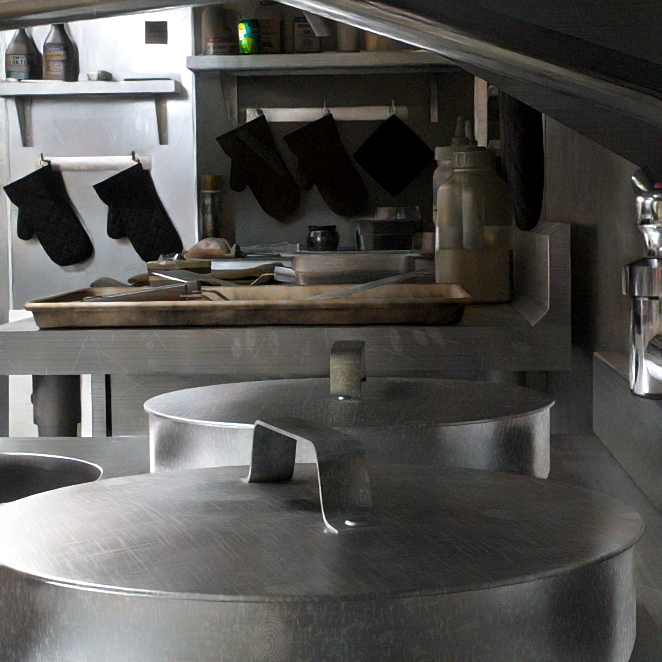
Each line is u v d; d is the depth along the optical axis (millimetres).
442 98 5157
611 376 1029
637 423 909
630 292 663
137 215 5156
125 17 5189
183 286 1626
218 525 541
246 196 5214
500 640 483
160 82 5048
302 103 5182
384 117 5168
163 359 1561
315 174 5121
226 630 468
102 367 1565
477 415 861
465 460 847
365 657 468
